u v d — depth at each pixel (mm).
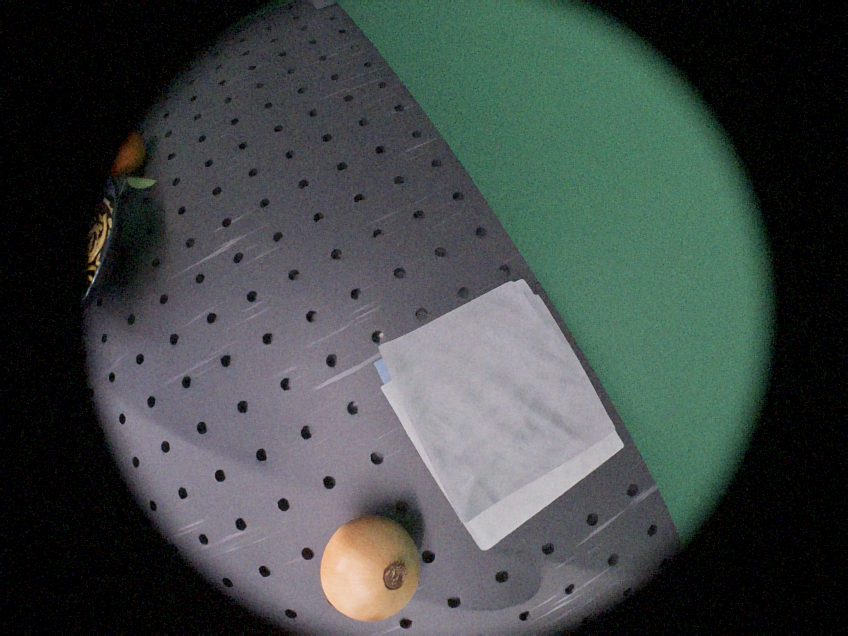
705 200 125
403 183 347
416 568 212
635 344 222
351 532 215
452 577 253
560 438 270
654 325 195
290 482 271
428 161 354
